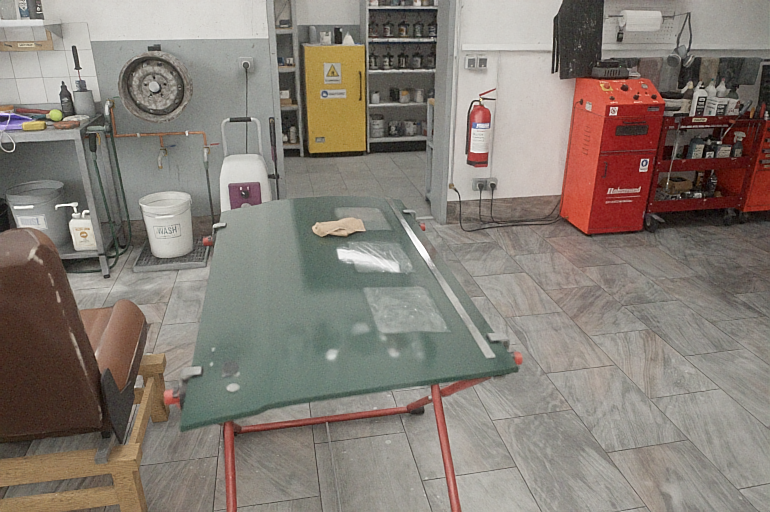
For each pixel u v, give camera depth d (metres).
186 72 3.352
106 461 1.642
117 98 3.469
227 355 1.135
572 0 3.677
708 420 2.230
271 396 0.982
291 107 5.873
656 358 2.627
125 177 3.661
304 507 1.842
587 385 2.440
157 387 2.155
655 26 3.783
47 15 3.226
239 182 3.457
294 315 1.231
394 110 6.464
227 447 1.571
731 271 3.495
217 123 3.640
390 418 2.244
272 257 1.520
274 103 3.651
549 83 3.957
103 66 3.385
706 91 4.012
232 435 1.589
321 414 2.265
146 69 3.195
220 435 2.151
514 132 4.049
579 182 4.021
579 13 3.695
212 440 2.125
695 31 4.010
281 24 5.609
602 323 2.918
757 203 4.195
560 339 2.778
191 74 3.497
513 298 3.167
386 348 1.110
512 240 3.948
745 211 4.202
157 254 3.563
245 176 3.459
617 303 3.115
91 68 3.372
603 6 3.713
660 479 1.950
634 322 2.928
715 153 3.994
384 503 1.858
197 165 3.719
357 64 5.719
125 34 3.342
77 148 3.066
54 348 1.379
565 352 2.674
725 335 2.811
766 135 3.979
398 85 6.363
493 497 1.882
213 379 1.064
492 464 2.018
